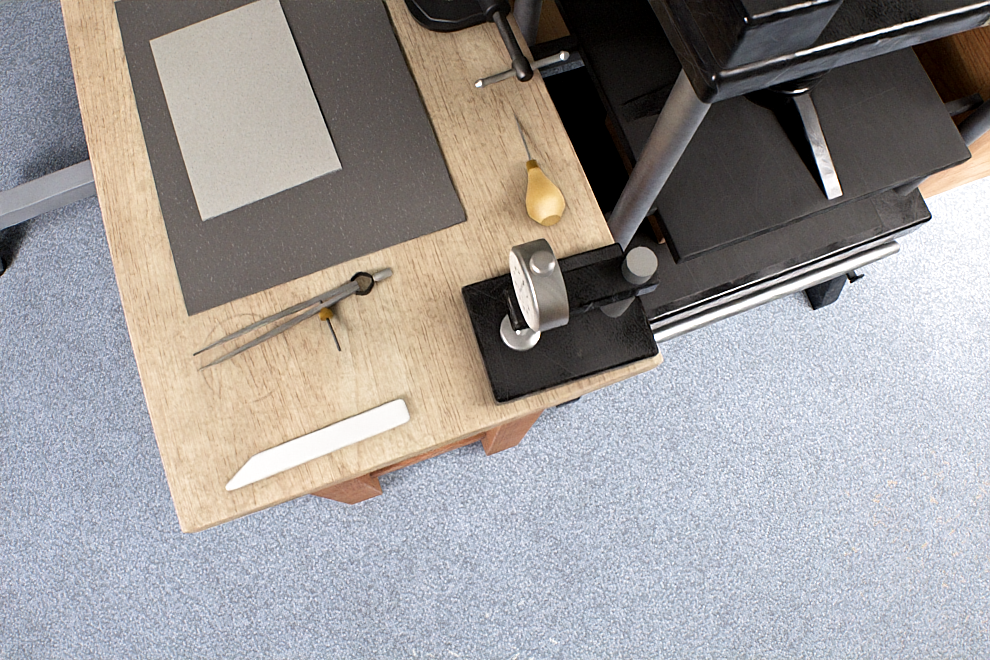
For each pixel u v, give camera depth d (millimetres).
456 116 694
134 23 710
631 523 1472
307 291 652
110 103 691
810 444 1515
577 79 1248
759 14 429
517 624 1422
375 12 716
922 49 1173
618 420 1519
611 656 1411
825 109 970
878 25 494
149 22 710
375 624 1416
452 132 690
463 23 702
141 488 1463
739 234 924
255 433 622
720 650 1416
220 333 641
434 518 1466
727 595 1441
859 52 506
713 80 483
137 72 696
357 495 1305
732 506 1483
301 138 680
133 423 1493
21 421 1487
